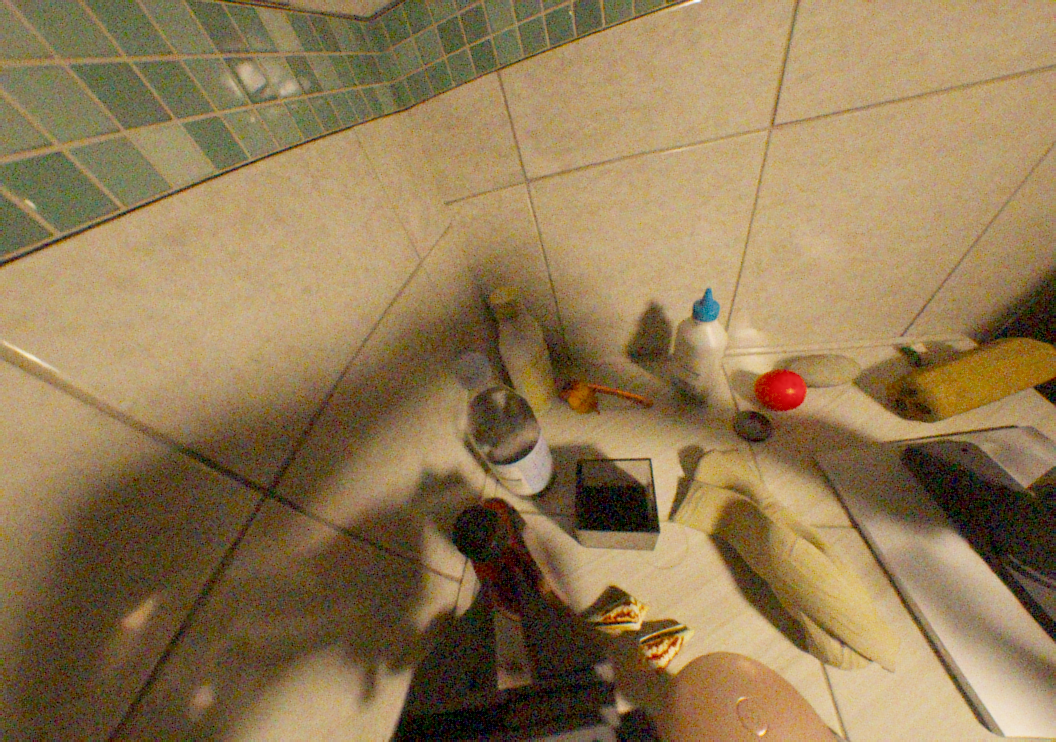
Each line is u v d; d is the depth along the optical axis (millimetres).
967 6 176
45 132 89
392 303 278
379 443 247
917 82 209
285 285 177
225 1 147
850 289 346
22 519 81
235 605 135
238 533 141
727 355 450
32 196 86
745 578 266
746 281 371
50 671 82
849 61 211
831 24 200
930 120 223
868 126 236
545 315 482
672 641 241
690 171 298
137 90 111
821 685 203
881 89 218
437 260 354
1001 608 190
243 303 153
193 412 129
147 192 115
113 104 105
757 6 203
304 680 161
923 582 215
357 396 229
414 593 267
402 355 285
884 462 280
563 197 346
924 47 195
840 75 218
